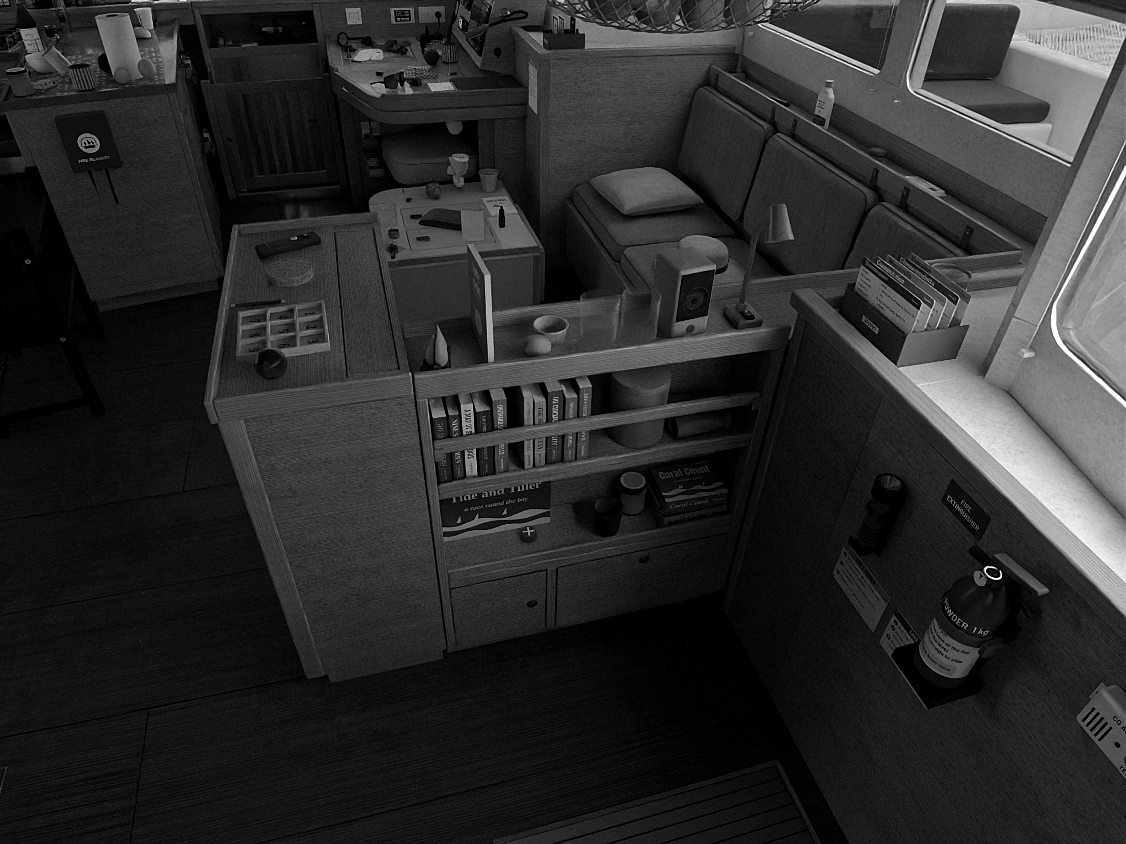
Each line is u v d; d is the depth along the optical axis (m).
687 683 1.913
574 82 3.146
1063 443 1.147
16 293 2.681
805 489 1.575
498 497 1.765
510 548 1.799
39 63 2.942
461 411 1.474
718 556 1.953
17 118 2.688
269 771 1.699
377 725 1.799
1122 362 1.400
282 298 1.579
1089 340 1.164
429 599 1.745
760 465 1.747
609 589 1.910
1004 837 1.138
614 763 1.742
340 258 1.732
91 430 2.632
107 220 3.028
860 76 2.532
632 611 2.081
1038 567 1.006
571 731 1.802
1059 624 0.985
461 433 1.544
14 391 2.799
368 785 1.683
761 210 2.831
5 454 2.518
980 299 1.529
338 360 1.402
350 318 1.524
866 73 2.501
